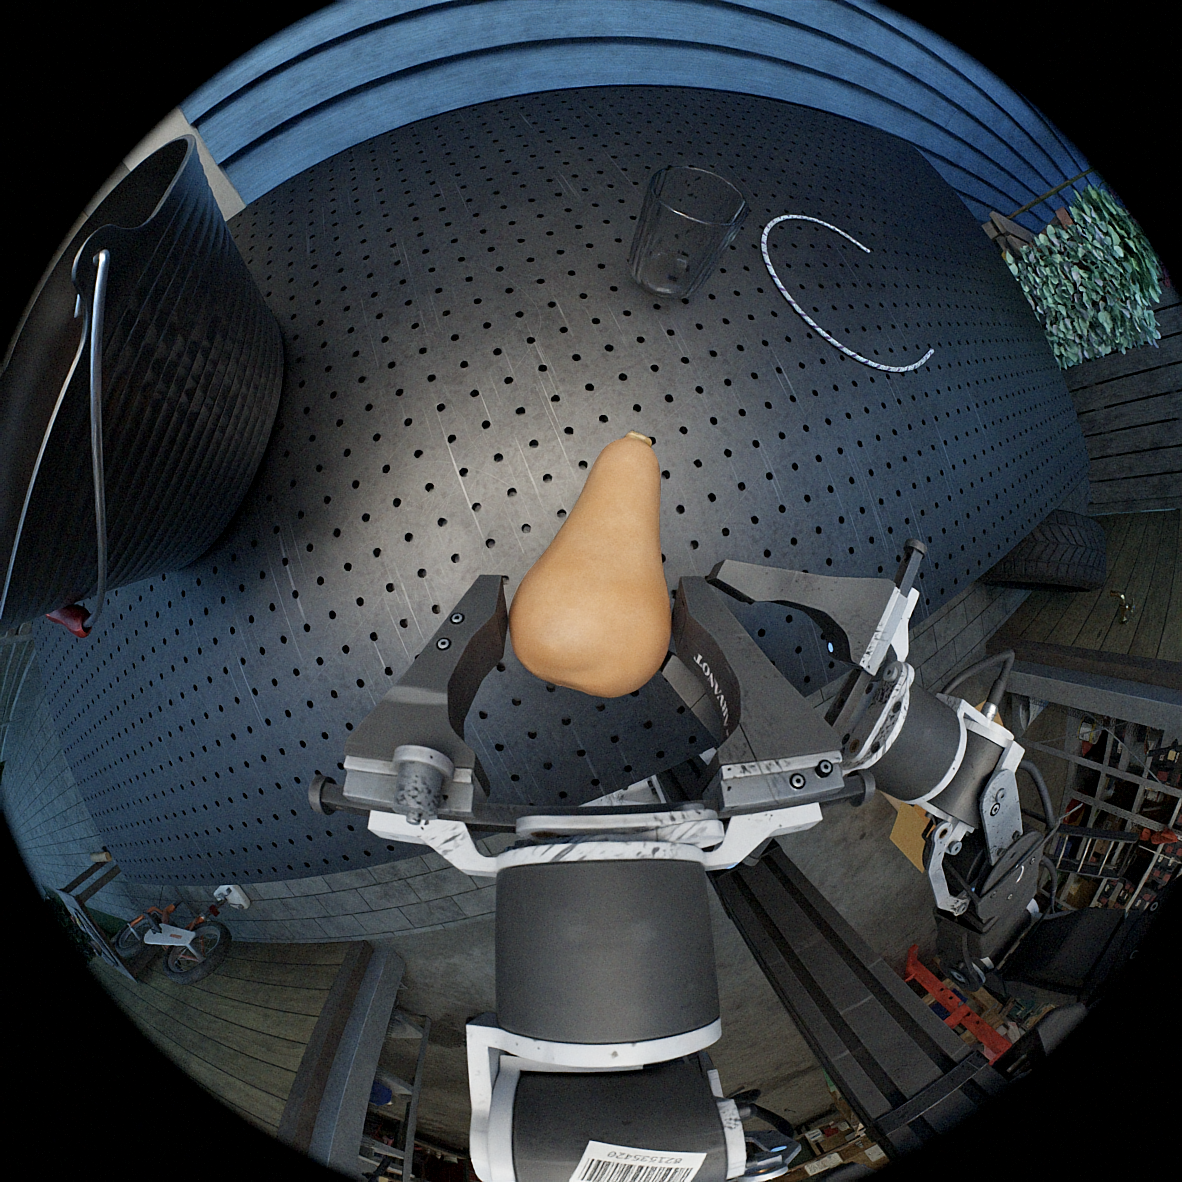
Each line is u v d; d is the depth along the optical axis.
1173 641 0.403
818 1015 0.138
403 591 0.277
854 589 0.176
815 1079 1.408
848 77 0.253
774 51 0.228
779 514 0.309
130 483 0.114
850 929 0.194
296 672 0.271
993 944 0.129
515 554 0.286
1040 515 0.363
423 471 0.276
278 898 0.969
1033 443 0.361
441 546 0.279
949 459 0.334
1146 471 0.859
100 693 0.225
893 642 0.181
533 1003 0.061
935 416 0.333
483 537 0.283
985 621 1.282
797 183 0.309
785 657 0.312
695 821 0.093
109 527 0.110
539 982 0.065
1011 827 0.140
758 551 0.307
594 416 0.290
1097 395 1.068
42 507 0.051
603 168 0.283
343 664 0.272
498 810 0.111
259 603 0.261
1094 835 1.042
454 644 0.143
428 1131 1.025
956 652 1.258
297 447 0.262
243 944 0.906
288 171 0.263
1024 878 0.131
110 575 0.133
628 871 0.082
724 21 0.169
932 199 0.344
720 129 0.296
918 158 0.347
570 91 0.272
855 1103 0.064
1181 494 0.586
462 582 0.282
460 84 0.258
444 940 1.053
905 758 0.157
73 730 0.208
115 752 0.227
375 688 0.276
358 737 0.114
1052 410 0.375
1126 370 0.744
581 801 0.296
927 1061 0.061
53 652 0.201
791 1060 1.319
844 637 0.178
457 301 0.274
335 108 0.201
